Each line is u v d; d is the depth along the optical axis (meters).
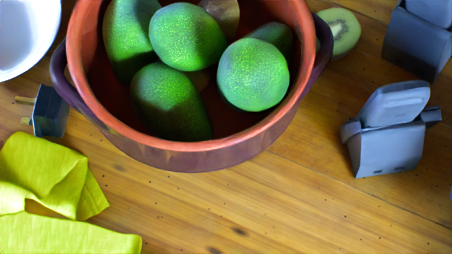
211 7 1.177
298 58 1.158
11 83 1.212
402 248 1.127
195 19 1.107
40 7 1.228
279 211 1.145
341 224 1.138
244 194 1.153
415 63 1.184
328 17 1.202
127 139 1.094
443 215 1.142
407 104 1.024
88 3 1.141
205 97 1.194
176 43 1.102
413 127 1.090
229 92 1.064
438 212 1.143
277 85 1.063
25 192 1.127
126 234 1.125
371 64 1.220
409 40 1.162
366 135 1.087
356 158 1.133
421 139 1.103
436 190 1.154
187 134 1.131
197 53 1.112
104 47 1.203
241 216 1.143
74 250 1.114
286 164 1.168
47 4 1.214
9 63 1.212
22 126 1.190
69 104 1.132
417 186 1.156
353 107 1.197
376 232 1.134
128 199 1.152
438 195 1.152
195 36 1.104
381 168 1.139
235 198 1.151
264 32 1.147
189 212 1.145
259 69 1.049
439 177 1.160
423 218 1.141
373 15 1.247
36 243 1.129
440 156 1.171
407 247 1.127
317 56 1.140
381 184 1.157
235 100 1.070
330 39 1.148
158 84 1.119
